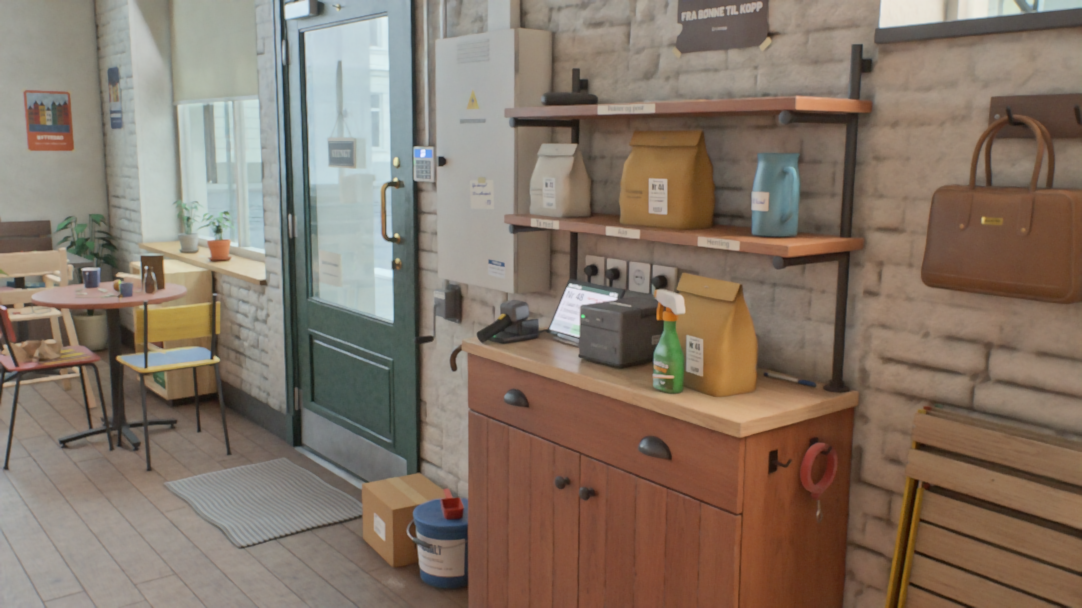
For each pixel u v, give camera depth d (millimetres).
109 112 6870
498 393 2615
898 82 2043
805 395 2135
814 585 2183
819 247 2030
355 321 4143
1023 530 1815
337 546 3582
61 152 6879
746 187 2387
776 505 2054
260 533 3676
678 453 2090
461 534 3213
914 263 2052
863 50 2100
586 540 2371
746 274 2411
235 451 4663
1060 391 1844
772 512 2048
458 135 3108
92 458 4549
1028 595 1804
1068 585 1747
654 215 2352
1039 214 1728
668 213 2320
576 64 2858
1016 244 1755
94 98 6967
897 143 2056
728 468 1980
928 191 2012
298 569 3387
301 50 4336
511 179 2903
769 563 2065
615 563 2292
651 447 2124
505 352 2551
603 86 2763
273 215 4734
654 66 2607
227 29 5610
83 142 6959
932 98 1981
